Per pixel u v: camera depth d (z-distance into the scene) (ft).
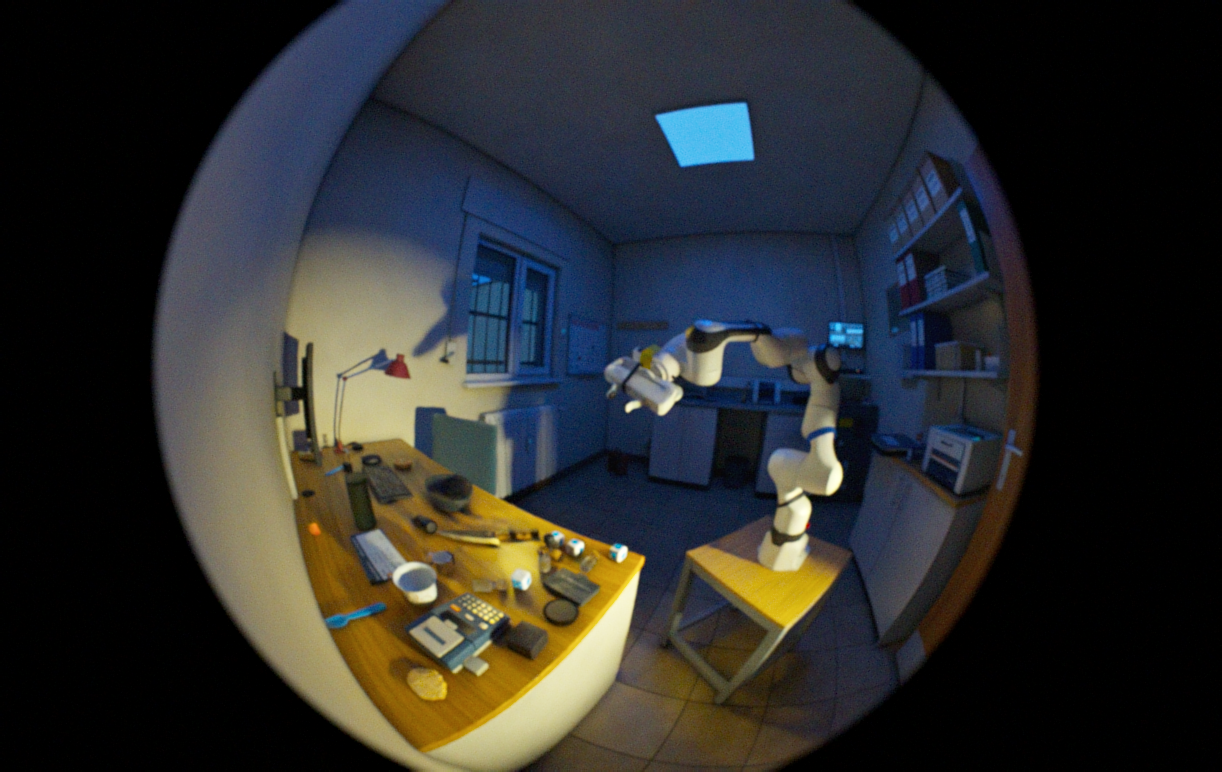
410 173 3.876
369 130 2.712
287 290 2.076
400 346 4.375
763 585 1.767
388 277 4.005
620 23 1.864
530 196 6.999
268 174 0.281
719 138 4.381
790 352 2.190
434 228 4.687
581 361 9.766
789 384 8.012
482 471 3.799
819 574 1.630
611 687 1.782
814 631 1.866
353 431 3.517
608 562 1.892
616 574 1.738
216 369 0.219
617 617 1.597
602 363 11.089
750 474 8.673
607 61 2.772
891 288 4.416
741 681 1.172
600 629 1.339
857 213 5.222
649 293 10.811
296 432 2.524
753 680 1.432
